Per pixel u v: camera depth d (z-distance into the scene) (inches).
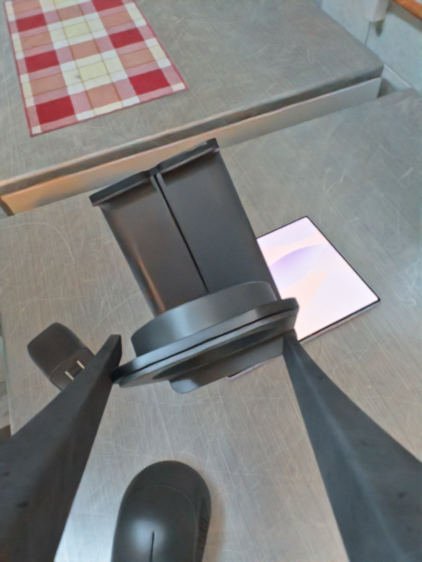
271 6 28.07
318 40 25.27
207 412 13.64
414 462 3.08
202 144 6.70
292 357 5.07
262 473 12.50
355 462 3.09
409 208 17.55
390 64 26.32
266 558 11.35
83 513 12.35
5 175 21.02
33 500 2.76
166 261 7.34
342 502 3.26
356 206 17.87
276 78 23.52
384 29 25.79
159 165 6.82
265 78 23.61
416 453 12.44
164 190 7.08
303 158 19.78
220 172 7.08
